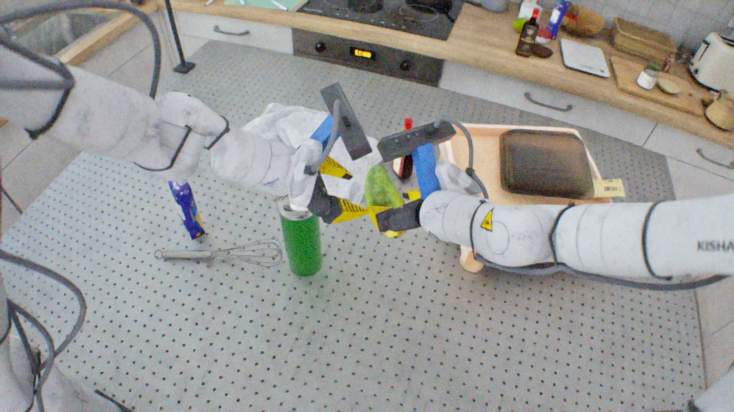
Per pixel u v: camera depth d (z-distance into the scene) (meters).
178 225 0.927
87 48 1.314
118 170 1.033
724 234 0.240
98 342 0.727
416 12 1.505
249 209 0.968
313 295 0.831
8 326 0.316
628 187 1.081
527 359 0.756
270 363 0.733
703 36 1.431
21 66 0.248
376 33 1.383
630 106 1.226
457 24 1.470
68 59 1.255
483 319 0.811
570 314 0.821
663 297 0.850
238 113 1.205
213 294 0.818
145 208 0.954
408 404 0.696
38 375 0.412
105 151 0.339
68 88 0.239
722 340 1.364
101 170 1.031
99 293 0.797
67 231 0.894
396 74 1.494
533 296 0.848
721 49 1.224
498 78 1.383
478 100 1.304
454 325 0.800
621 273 0.340
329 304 0.819
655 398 0.696
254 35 1.599
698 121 1.184
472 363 0.750
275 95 1.270
